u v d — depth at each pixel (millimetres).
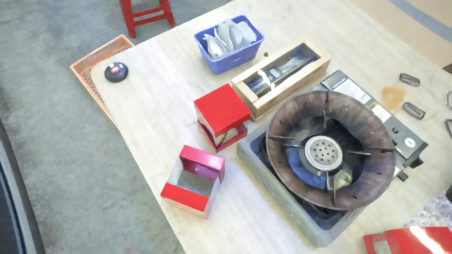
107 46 1763
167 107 763
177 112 756
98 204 1374
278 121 591
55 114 1618
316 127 645
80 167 1465
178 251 1276
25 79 1739
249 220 623
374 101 665
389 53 861
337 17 935
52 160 1482
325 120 615
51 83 1725
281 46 870
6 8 2026
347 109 659
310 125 647
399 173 631
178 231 612
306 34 895
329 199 518
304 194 513
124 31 1937
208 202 554
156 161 689
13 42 1883
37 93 1689
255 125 738
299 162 602
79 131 1566
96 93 1689
